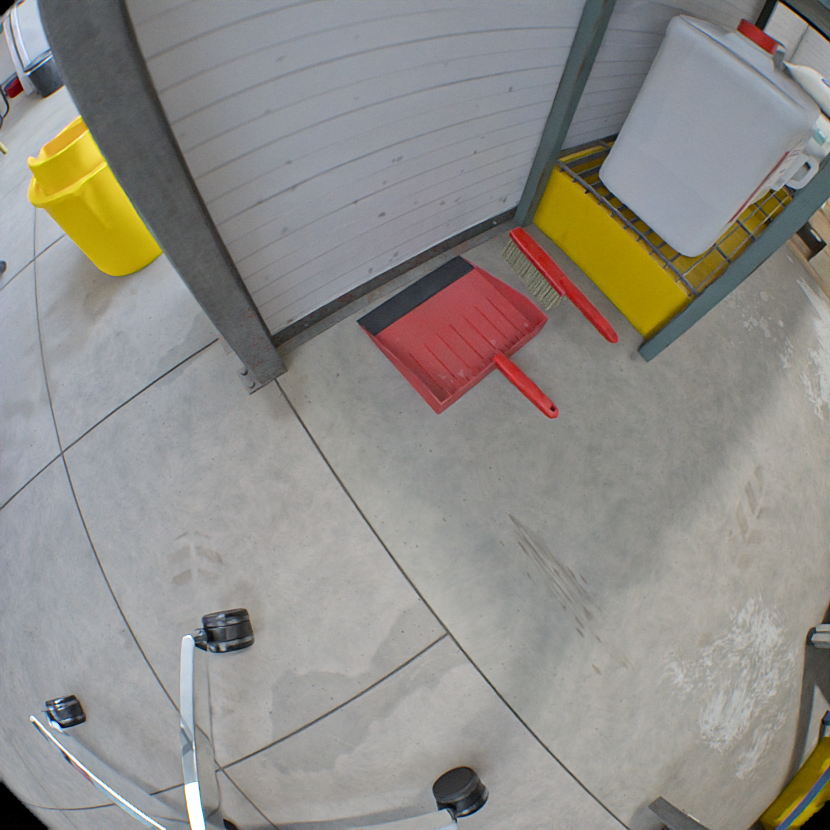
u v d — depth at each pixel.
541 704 0.469
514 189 0.686
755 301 0.777
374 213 0.523
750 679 0.473
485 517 0.565
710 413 0.654
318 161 0.390
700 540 0.568
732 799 0.365
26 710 0.341
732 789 0.377
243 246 0.423
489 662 0.491
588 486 0.591
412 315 0.670
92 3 0.096
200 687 0.368
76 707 0.361
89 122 0.167
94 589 0.467
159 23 0.167
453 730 0.451
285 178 0.382
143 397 0.588
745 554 0.561
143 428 0.569
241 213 0.383
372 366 0.636
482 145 0.528
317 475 0.569
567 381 0.653
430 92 0.391
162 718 0.410
